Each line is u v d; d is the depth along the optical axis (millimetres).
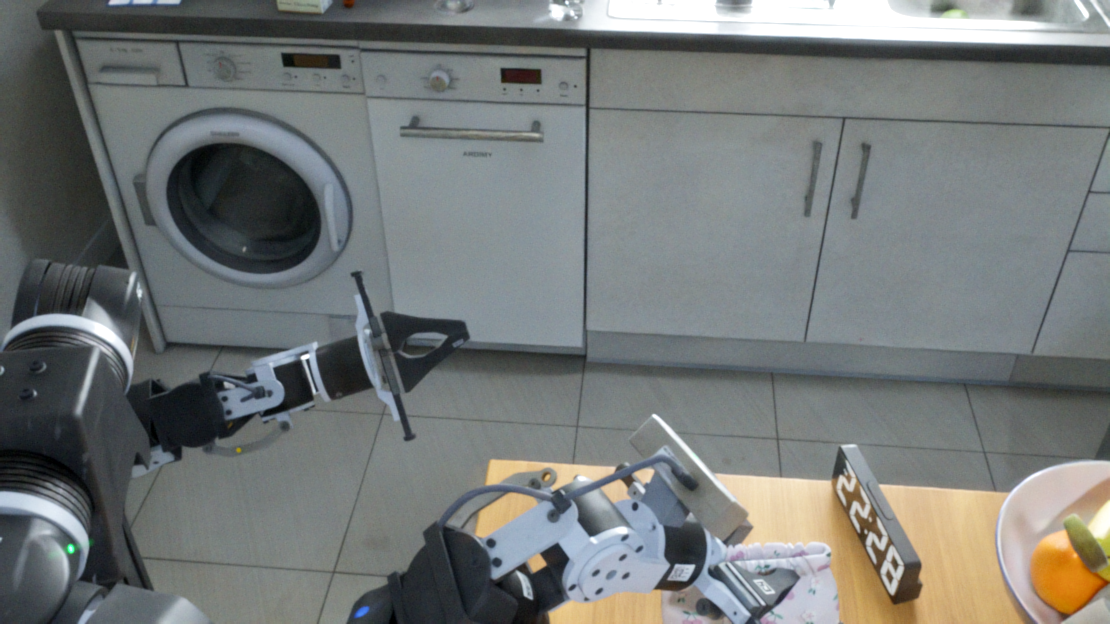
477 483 2364
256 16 2078
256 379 1076
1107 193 2171
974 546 1090
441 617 654
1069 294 2330
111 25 2109
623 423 2502
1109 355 2421
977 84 2052
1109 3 2083
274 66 2198
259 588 2155
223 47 2183
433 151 2248
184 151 2301
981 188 2190
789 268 2359
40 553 710
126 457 866
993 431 2470
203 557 2216
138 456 907
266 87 2230
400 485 2362
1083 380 2556
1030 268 2298
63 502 757
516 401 2563
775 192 2243
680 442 702
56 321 872
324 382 1076
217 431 1065
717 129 2165
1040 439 2449
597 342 2630
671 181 2251
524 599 690
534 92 2136
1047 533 1052
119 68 2230
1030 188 2179
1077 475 1062
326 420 2520
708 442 2452
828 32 1996
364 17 2069
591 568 643
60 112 2756
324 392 1081
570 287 2435
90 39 2205
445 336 2563
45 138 2694
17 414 765
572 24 2035
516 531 663
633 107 2153
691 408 2538
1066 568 958
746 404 2546
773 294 2407
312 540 2247
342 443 2462
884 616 1027
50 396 779
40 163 2678
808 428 2483
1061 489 1063
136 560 952
